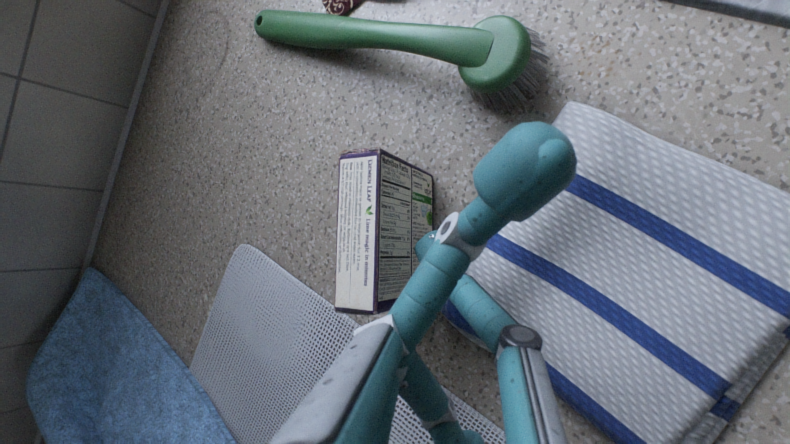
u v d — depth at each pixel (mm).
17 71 343
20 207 391
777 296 179
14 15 325
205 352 368
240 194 353
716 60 198
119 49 398
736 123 194
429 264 130
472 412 251
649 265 205
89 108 400
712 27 199
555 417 104
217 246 366
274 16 319
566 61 231
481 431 248
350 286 208
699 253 194
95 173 433
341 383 80
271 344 328
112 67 400
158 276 406
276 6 339
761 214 184
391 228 214
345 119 303
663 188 199
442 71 267
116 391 421
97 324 449
